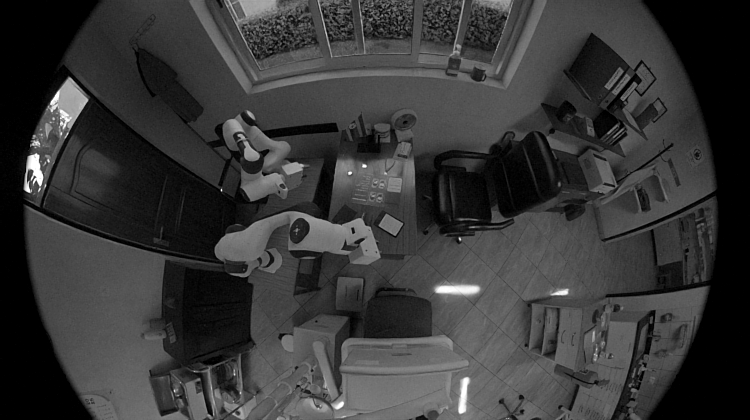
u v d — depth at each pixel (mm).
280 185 770
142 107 672
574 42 391
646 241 1305
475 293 1629
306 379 777
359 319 1633
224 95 1008
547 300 1397
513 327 1456
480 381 1302
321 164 1495
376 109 1236
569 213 1703
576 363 630
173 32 405
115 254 537
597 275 1433
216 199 1774
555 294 1489
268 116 1280
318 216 573
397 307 1210
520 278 1617
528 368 1250
